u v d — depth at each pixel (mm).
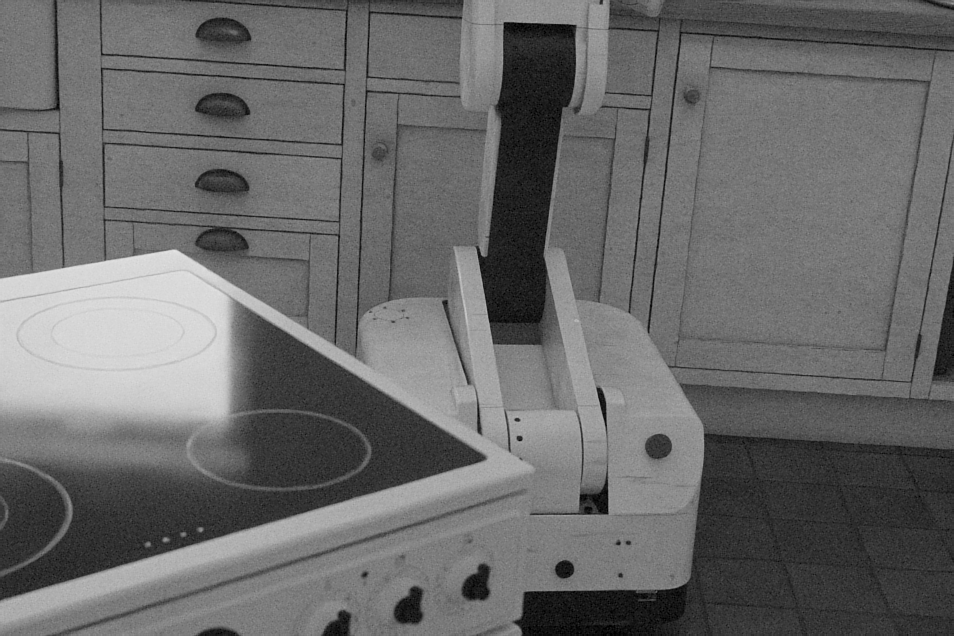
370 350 2766
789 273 3262
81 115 3158
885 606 2830
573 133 3157
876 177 3188
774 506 3151
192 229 3238
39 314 1562
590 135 3158
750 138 3164
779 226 3227
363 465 1310
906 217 3217
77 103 3150
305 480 1280
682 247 3237
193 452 1313
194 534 1191
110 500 1230
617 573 2597
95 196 3216
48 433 1328
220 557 1162
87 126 3166
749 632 2724
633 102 3134
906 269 3247
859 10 3026
